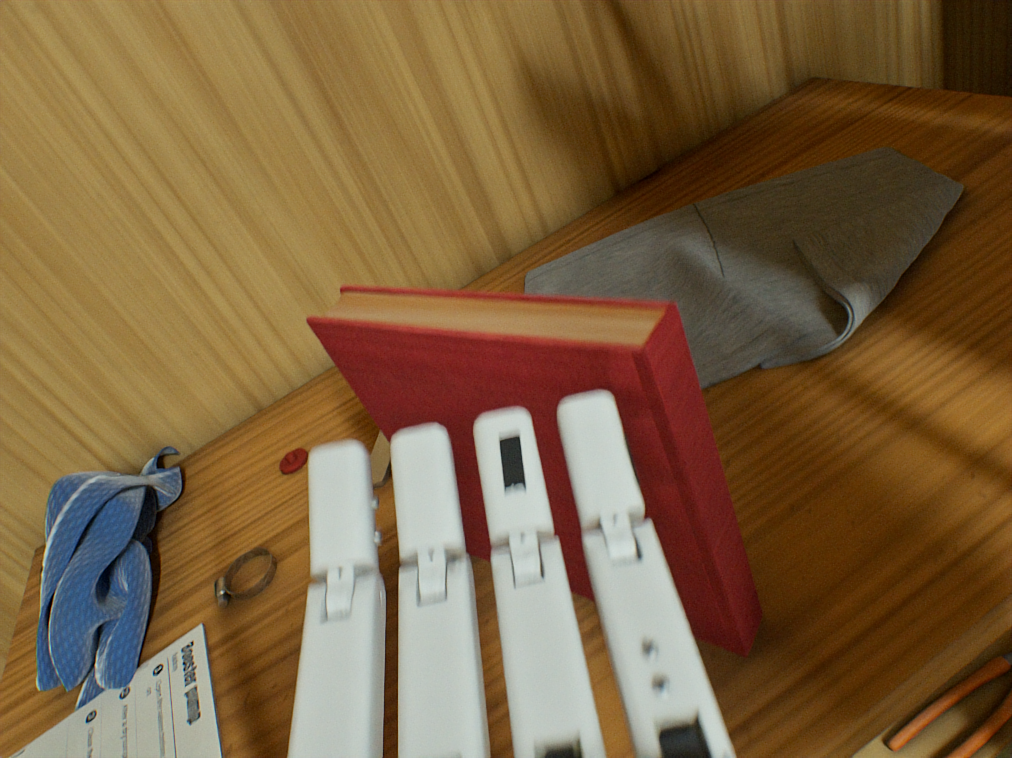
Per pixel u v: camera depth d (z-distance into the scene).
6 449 0.627
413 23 0.611
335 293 0.694
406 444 0.151
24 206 0.550
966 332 0.425
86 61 0.525
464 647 0.122
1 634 0.705
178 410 0.680
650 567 0.128
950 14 0.865
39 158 0.540
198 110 0.572
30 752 0.457
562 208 0.758
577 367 0.236
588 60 0.694
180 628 0.502
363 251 0.687
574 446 0.147
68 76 0.524
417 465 0.148
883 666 0.300
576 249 0.711
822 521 0.366
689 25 0.722
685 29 0.723
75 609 0.468
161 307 0.630
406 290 0.311
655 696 0.110
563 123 0.714
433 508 0.143
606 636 0.124
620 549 0.135
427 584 0.136
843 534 0.356
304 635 0.130
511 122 0.690
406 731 0.112
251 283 0.655
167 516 0.627
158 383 0.660
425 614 0.129
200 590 0.527
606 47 0.696
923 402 0.398
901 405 0.403
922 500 0.352
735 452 0.426
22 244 0.561
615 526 0.139
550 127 0.710
